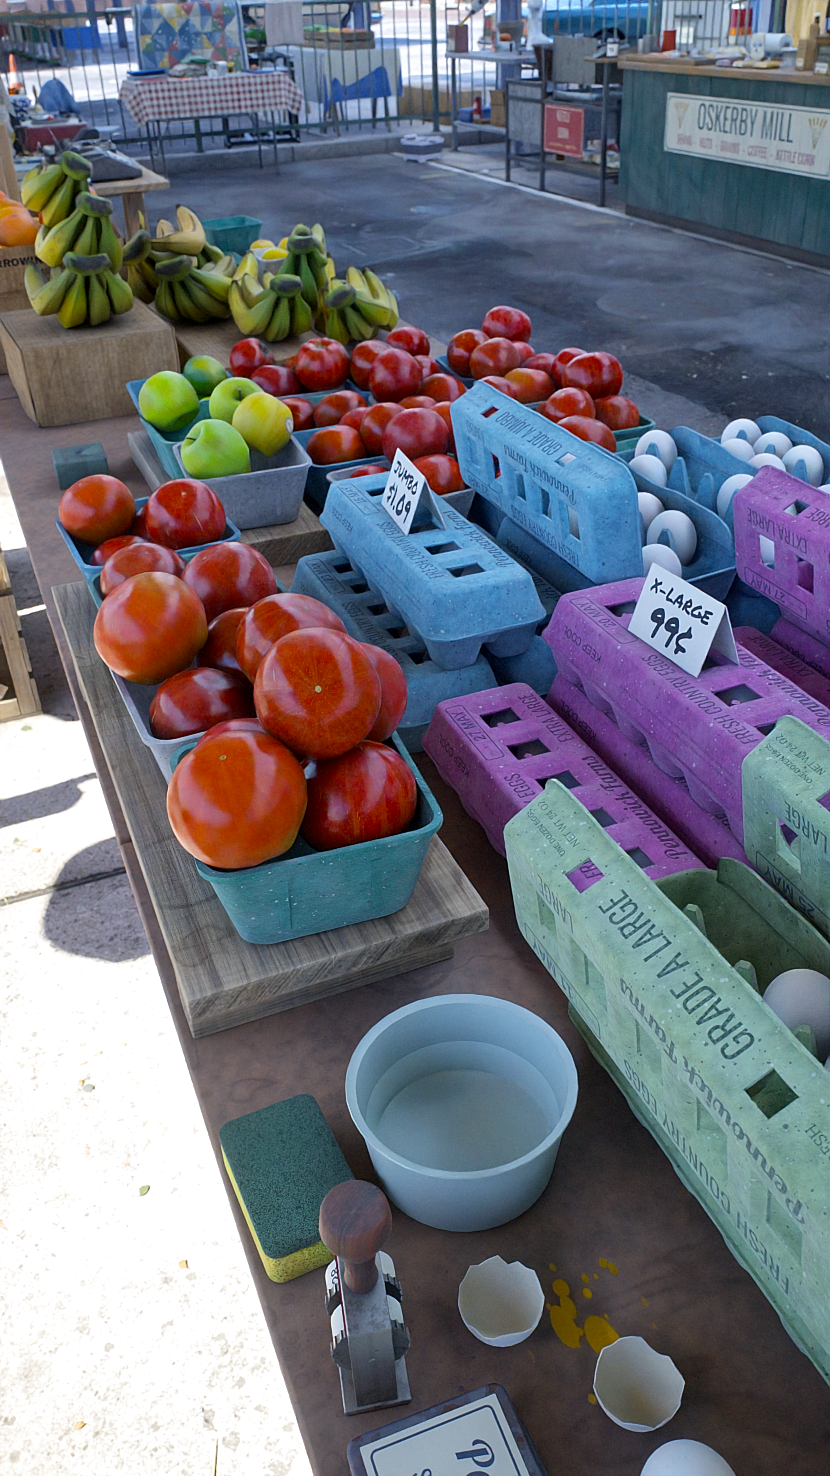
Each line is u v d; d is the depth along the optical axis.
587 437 1.306
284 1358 0.573
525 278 6.005
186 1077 1.670
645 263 6.202
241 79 9.207
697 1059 0.470
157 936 0.833
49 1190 1.520
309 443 1.447
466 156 10.272
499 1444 0.518
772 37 6.557
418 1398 0.554
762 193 6.167
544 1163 0.613
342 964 0.694
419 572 0.983
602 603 0.936
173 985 0.791
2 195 2.241
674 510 1.122
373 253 6.749
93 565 1.025
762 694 0.811
